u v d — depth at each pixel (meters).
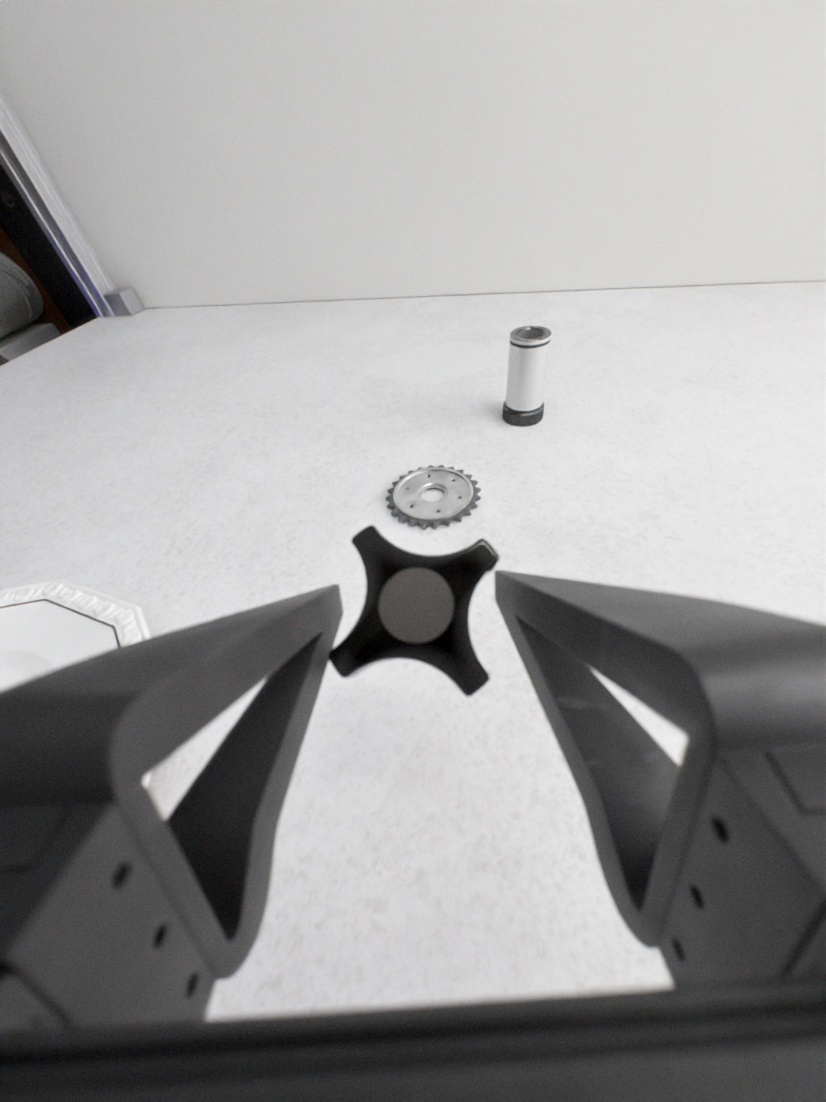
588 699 0.081
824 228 0.482
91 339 0.657
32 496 0.360
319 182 0.557
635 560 0.245
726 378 0.378
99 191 0.625
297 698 0.086
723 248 0.515
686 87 0.428
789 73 0.407
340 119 0.505
